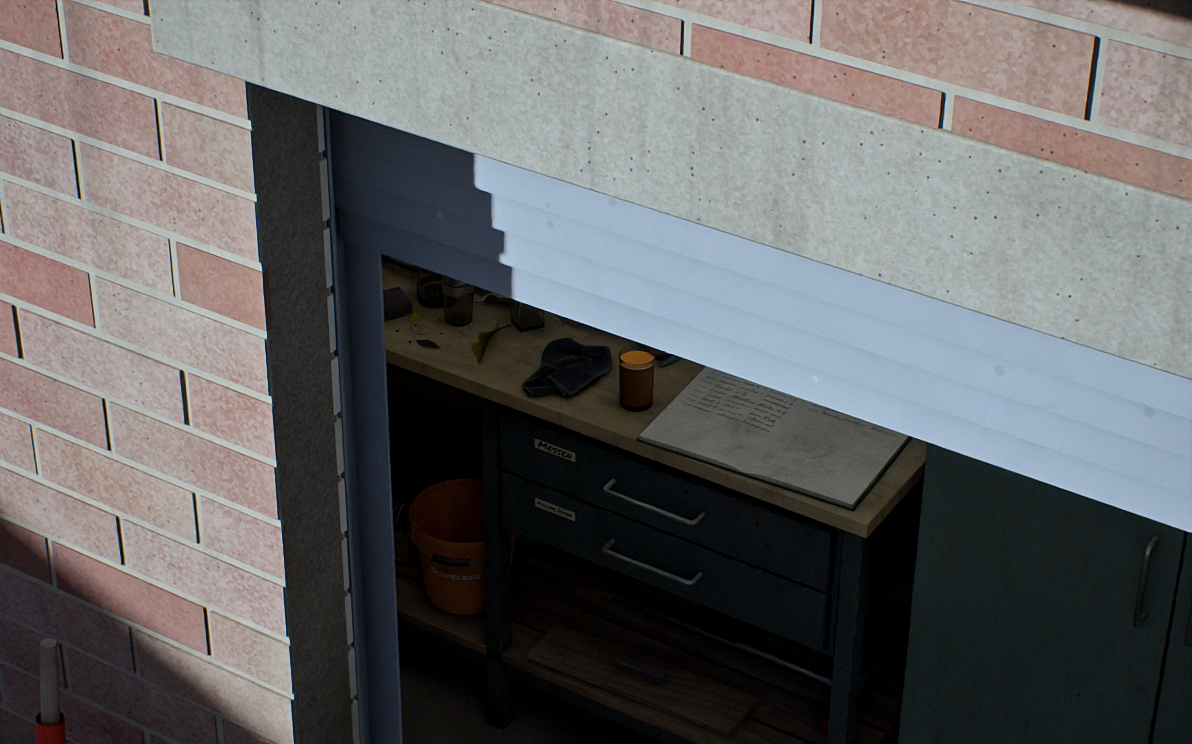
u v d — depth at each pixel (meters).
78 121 2.664
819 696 4.941
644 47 2.204
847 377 2.489
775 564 4.488
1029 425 2.395
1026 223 2.071
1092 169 2.020
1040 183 2.045
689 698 4.904
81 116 2.658
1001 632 4.392
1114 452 2.356
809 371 2.524
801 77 2.130
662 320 2.599
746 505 4.459
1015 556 4.295
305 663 2.938
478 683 5.270
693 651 5.054
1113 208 2.019
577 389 4.633
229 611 2.925
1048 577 4.278
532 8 2.255
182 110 2.565
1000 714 4.484
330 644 2.974
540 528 4.778
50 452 2.970
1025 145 2.043
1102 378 2.302
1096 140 2.005
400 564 5.282
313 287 2.711
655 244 2.520
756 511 4.452
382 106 2.405
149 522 2.928
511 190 2.591
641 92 2.226
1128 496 2.382
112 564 3.013
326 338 2.764
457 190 2.646
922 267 2.149
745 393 4.622
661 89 2.212
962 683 4.498
